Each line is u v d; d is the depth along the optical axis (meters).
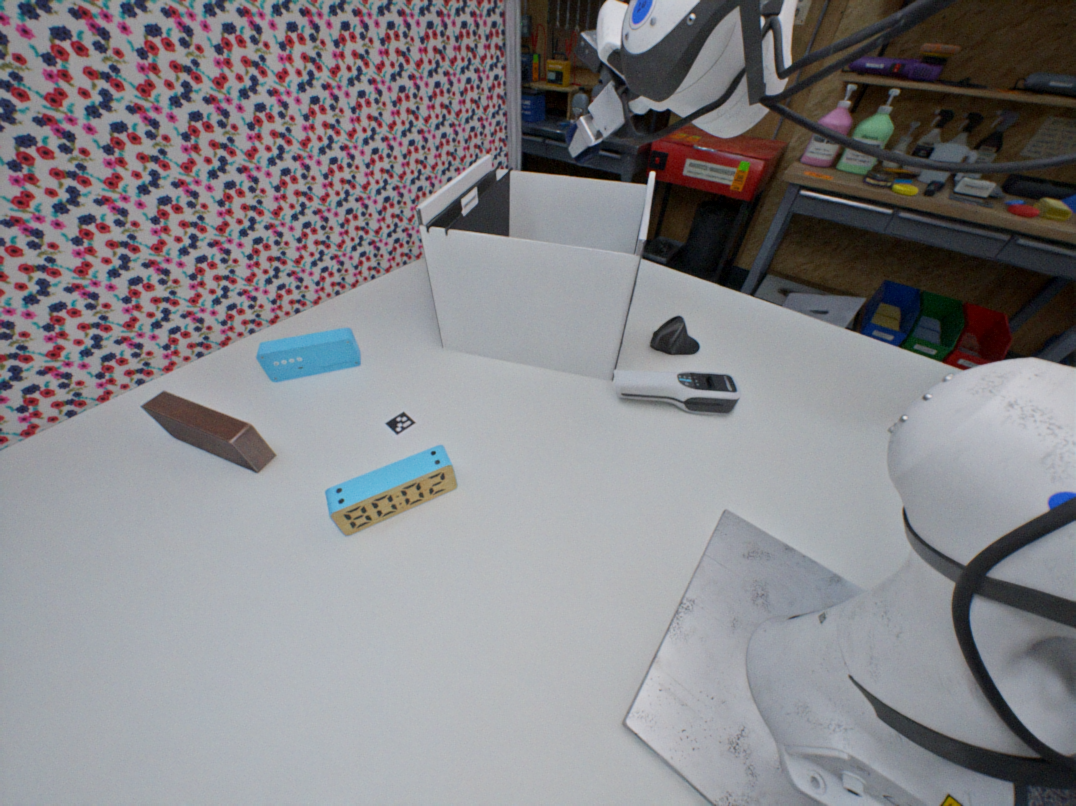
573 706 0.394
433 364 0.764
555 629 0.444
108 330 0.634
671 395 0.662
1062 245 1.431
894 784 0.295
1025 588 0.178
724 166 2.036
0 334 0.543
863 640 0.283
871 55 1.810
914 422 0.213
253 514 0.533
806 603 0.457
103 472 0.573
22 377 0.579
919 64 1.626
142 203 0.598
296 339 0.700
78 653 0.413
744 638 0.430
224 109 0.623
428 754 0.366
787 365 0.788
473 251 0.622
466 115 0.984
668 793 0.351
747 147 2.042
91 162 0.538
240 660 0.414
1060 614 0.169
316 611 0.450
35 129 0.488
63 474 0.568
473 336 0.751
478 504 0.553
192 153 0.617
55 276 0.560
